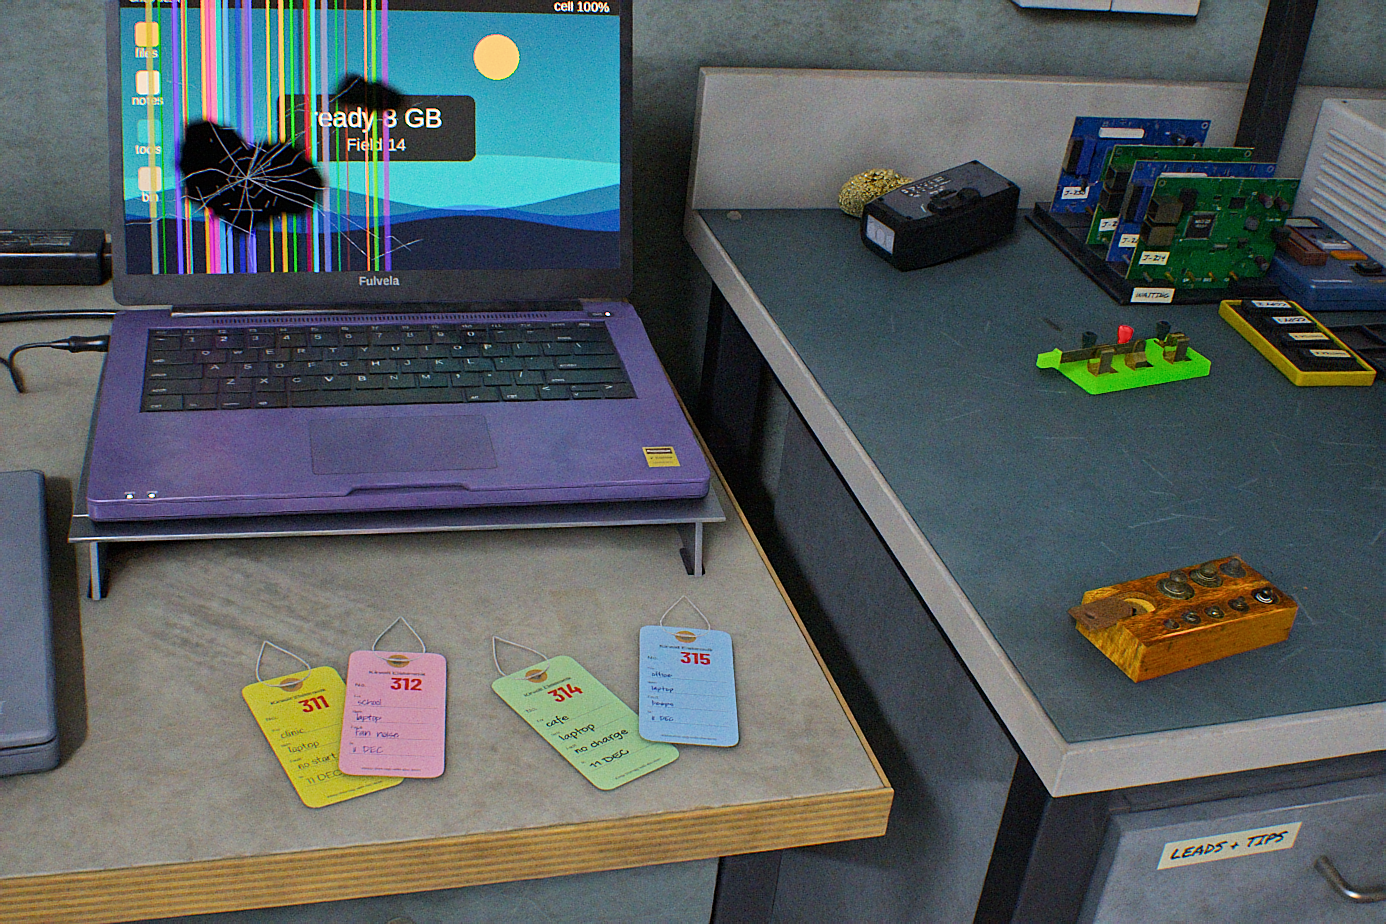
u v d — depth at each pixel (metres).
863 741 0.809
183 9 0.982
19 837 0.690
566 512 0.881
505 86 1.039
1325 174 1.408
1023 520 0.968
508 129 1.044
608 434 0.925
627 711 0.808
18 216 1.229
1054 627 0.874
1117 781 0.808
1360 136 1.360
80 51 1.180
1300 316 1.239
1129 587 0.871
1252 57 1.453
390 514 0.862
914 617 1.125
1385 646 0.888
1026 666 0.841
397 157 1.029
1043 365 1.097
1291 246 1.325
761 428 1.517
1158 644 0.828
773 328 1.169
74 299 1.140
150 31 0.979
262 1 0.993
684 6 1.289
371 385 0.948
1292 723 0.824
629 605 0.888
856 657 1.234
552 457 0.897
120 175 0.986
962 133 1.378
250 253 1.014
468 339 1.011
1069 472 1.024
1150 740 0.801
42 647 0.764
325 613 0.854
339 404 0.925
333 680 0.805
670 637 0.863
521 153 1.048
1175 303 1.275
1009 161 1.404
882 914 1.207
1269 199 1.244
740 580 0.920
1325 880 0.950
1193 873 0.908
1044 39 1.389
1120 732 0.801
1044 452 1.044
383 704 0.790
